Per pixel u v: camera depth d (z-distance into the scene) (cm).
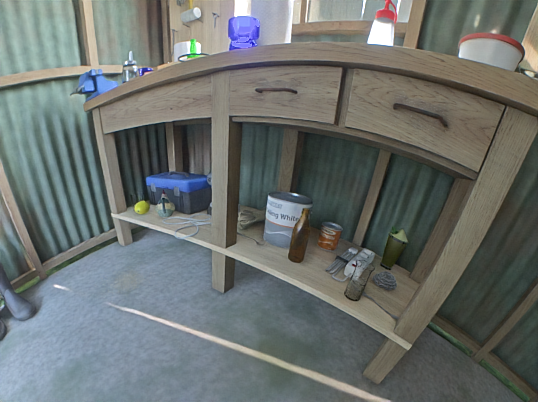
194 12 46.3
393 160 64.7
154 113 61.7
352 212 93.2
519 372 65.2
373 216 87.7
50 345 85.4
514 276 52.1
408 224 77.7
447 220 56.4
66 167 93.4
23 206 89.0
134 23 52.9
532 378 59.8
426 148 26.9
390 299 69.7
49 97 61.3
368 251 84.2
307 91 33.2
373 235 92.9
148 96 57.0
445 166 27.4
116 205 115.7
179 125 104.7
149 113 62.7
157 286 107.5
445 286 41.6
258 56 30.1
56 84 58.5
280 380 75.7
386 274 73.0
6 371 77.1
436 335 90.7
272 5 23.3
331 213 101.6
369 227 92.4
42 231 106.3
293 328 90.4
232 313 95.3
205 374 77.2
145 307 98.1
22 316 92.9
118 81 75.7
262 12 25.6
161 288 106.4
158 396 72.1
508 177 18.5
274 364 79.7
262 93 39.1
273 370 78.2
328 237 84.7
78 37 46.1
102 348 84.1
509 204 41.1
